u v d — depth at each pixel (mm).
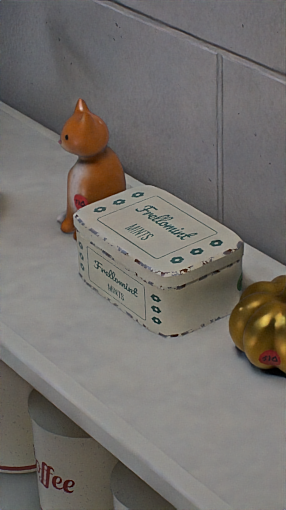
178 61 1139
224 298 1030
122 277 1032
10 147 1327
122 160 1277
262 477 869
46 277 1103
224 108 1108
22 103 1407
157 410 937
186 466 882
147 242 1024
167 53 1148
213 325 1029
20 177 1268
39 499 1367
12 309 1062
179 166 1197
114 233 1040
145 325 1029
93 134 1105
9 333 1031
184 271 987
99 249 1047
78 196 1136
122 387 963
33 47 1343
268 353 947
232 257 1013
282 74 1028
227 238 1026
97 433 935
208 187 1171
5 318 1050
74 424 1260
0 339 1025
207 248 1013
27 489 1397
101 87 1261
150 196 1092
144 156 1241
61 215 1179
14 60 1387
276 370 973
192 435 910
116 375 976
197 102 1137
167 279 985
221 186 1153
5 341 1022
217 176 1153
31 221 1190
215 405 939
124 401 948
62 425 1262
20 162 1296
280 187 1083
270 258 1115
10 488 1400
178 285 989
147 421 926
